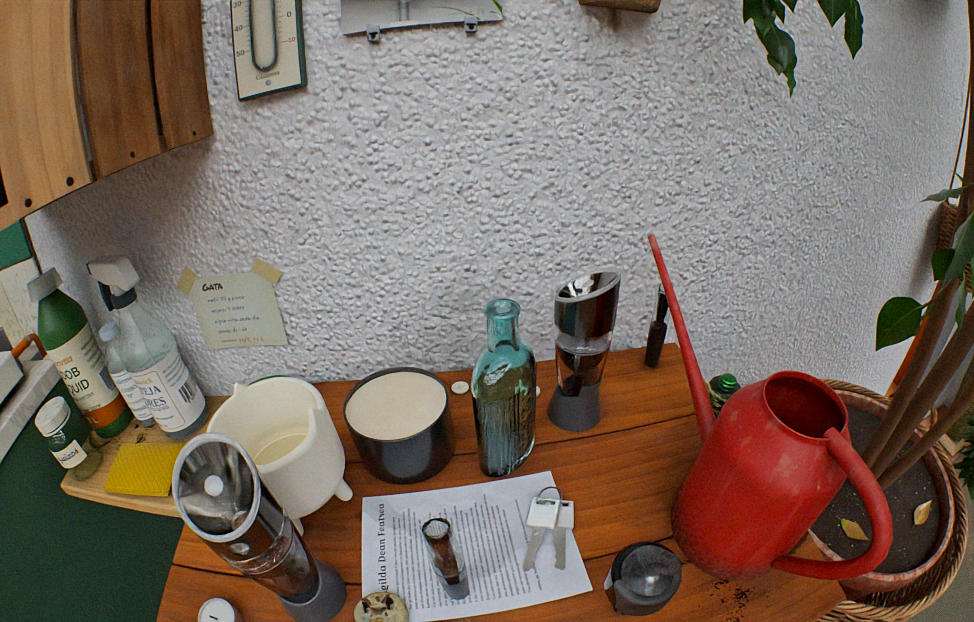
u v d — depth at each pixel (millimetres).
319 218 394
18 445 243
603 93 369
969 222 136
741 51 352
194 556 255
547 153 396
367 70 326
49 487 282
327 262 421
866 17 318
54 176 137
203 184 347
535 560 285
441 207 410
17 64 83
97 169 167
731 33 341
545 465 372
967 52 323
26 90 97
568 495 341
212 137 326
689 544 268
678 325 386
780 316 568
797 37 342
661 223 454
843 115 400
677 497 308
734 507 223
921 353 263
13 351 290
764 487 202
